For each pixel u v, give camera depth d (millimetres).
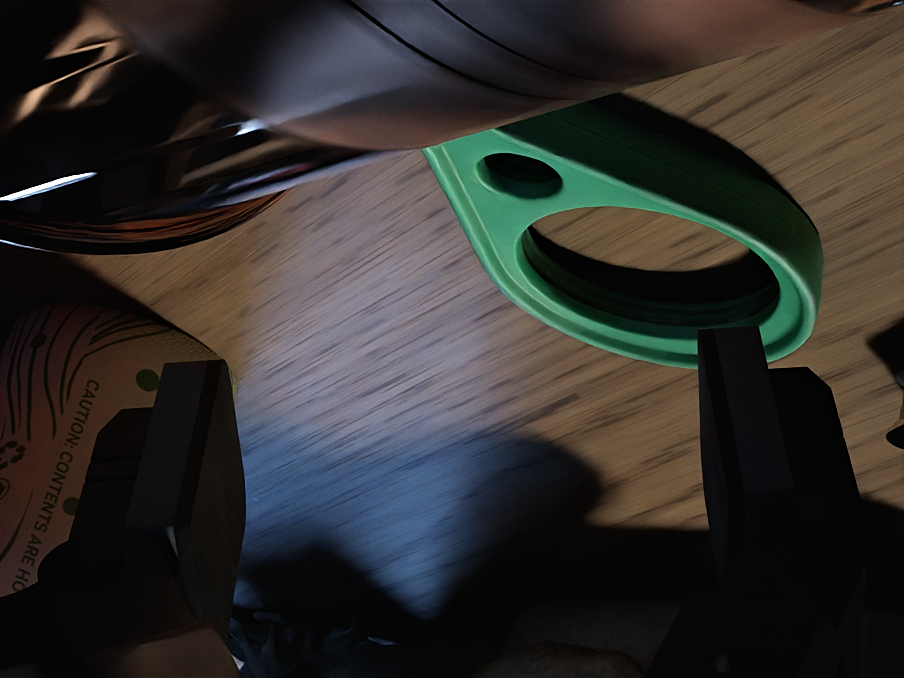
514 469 538
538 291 433
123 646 203
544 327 469
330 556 620
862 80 366
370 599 644
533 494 549
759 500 228
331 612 662
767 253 396
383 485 566
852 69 364
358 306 480
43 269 498
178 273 485
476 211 409
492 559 594
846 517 221
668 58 184
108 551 222
